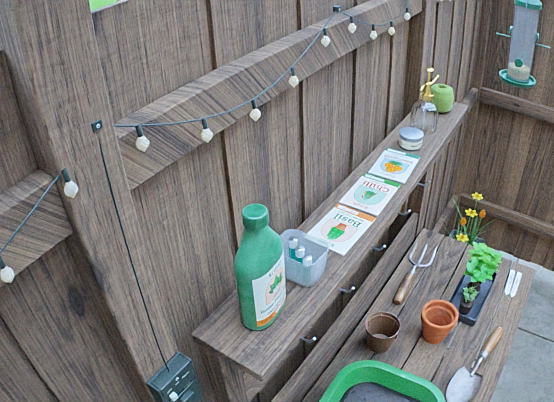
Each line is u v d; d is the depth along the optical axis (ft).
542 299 7.620
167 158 1.793
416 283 4.495
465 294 3.961
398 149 3.486
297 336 2.208
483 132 7.465
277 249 2.057
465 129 7.496
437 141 3.568
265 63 2.117
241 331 2.216
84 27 1.240
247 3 2.032
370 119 3.697
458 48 5.675
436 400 3.077
